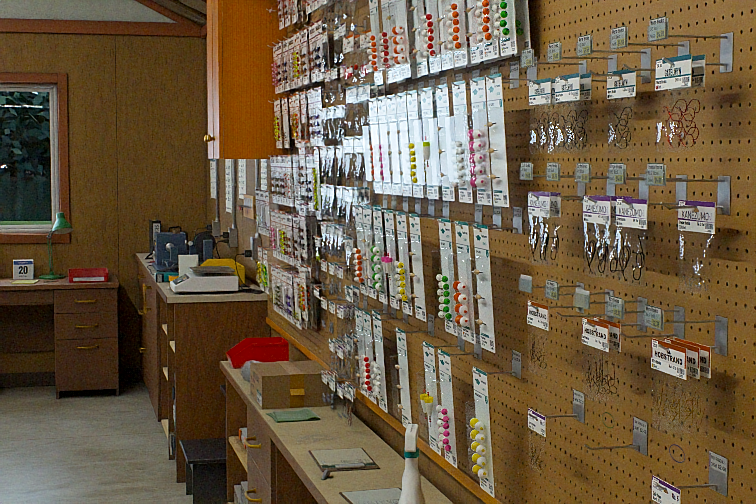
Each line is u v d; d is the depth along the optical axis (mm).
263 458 4113
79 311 7964
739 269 1736
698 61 1709
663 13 1943
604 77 2160
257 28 5205
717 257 1795
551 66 2395
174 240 7373
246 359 5030
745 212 1718
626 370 2096
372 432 3847
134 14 8419
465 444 2963
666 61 1735
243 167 6791
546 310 2218
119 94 8432
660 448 1980
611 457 2161
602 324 1985
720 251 1786
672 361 1756
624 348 2102
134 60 8441
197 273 6115
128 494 5719
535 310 2270
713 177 1802
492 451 2773
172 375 6347
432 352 2930
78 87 8363
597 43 2186
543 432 2242
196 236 7249
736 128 1737
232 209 7287
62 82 8321
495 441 2752
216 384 5933
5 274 8331
